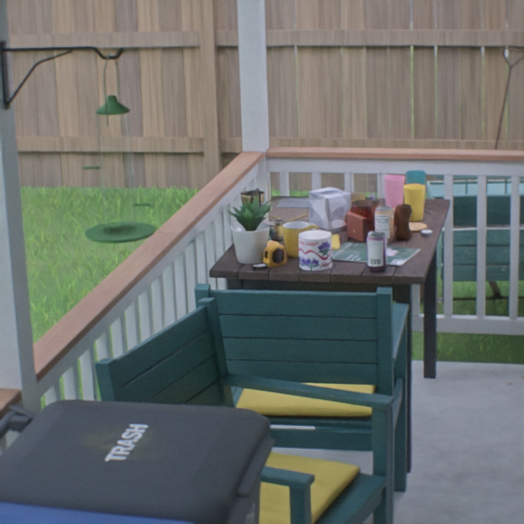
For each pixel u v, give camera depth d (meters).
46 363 3.236
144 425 2.791
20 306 3.061
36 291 6.835
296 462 3.663
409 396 4.587
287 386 3.736
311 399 4.088
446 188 5.426
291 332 3.914
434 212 5.194
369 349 3.891
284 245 4.827
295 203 5.383
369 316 3.850
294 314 3.889
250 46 5.415
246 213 4.550
